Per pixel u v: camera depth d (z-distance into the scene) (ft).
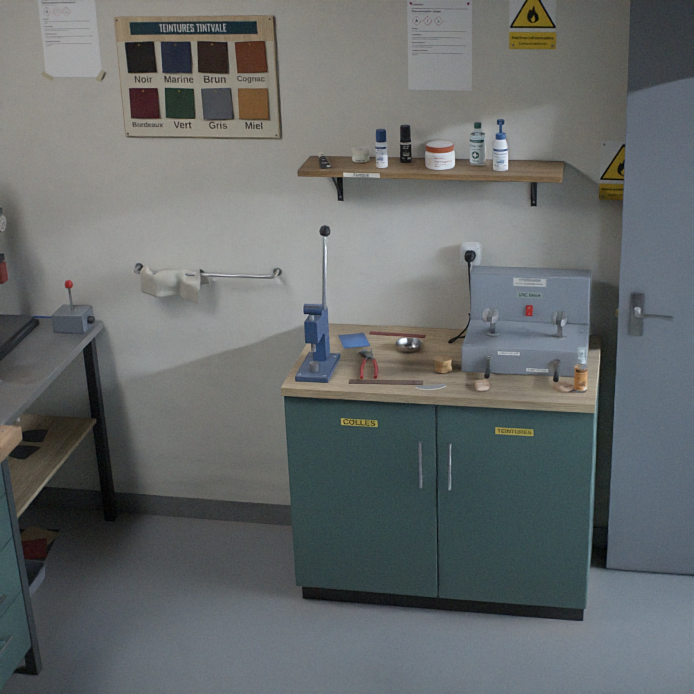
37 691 14.142
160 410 16.831
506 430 14.025
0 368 15.166
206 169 15.413
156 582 16.009
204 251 15.833
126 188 15.707
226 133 15.146
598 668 14.180
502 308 14.907
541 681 14.020
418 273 15.407
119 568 16.317
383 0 14.236
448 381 14.273
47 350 15.592
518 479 14.230
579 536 14.360
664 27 13.279
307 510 14.910
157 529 17.133
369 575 15.093
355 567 15.087
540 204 14.793
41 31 15.131
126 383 16.772
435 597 15.233
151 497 17.359
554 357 14.197
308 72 14.716
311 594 15.557
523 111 14.417
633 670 14.121
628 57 13.477
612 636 14.691
